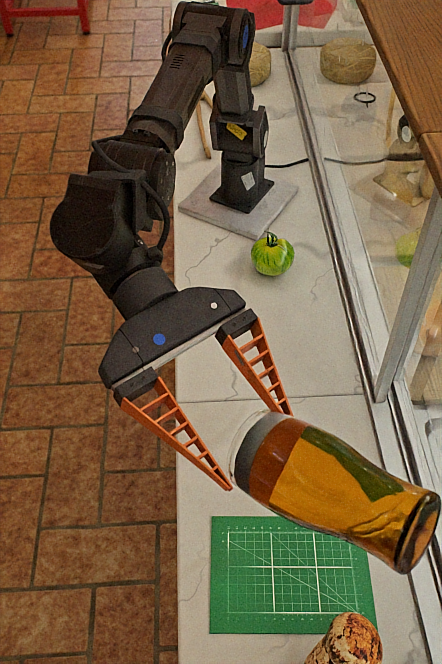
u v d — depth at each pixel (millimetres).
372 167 1345
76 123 2953
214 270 1061
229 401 895
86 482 1794
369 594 723
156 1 3781
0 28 3564
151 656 1507
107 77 3222
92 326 2162
